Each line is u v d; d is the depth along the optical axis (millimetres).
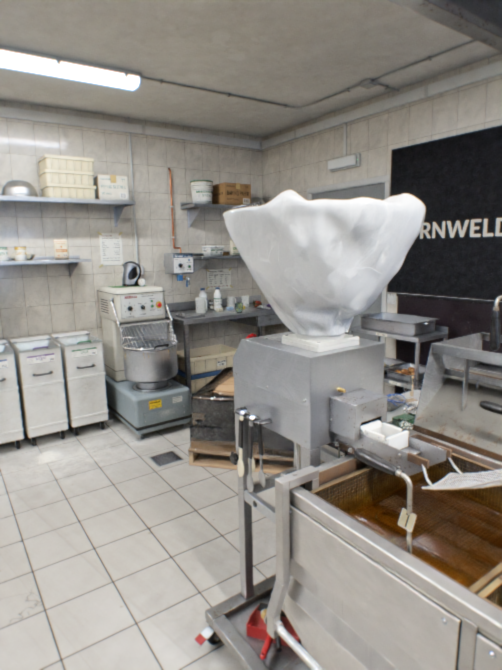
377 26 2545
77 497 2869
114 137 4170
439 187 3373
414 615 896
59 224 4004
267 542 2393
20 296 3904
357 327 3633
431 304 3559
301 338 1460
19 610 1957
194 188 4482
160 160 4448
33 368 3517
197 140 4595
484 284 3181
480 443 1383
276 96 3706
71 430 3958
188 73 3180
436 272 3478
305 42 2733
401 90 3560
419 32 2623
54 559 2286
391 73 3210
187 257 4367
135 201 4059
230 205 4618
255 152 5053
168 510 2708
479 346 1751
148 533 2490
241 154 4955
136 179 4339
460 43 2773
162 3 2262
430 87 3313
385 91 3629
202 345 5000
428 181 3441
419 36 2674
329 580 1102
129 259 4406
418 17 2448
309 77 3302
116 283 4365
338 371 1404
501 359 1375
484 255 3157
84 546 2386
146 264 4510
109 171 4187
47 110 3827
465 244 3261
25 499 2854
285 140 4689
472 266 3238
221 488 2948
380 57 2969
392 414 2177
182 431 3892
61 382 3652
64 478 3114
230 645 1628
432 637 866
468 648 807
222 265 5007
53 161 3646
